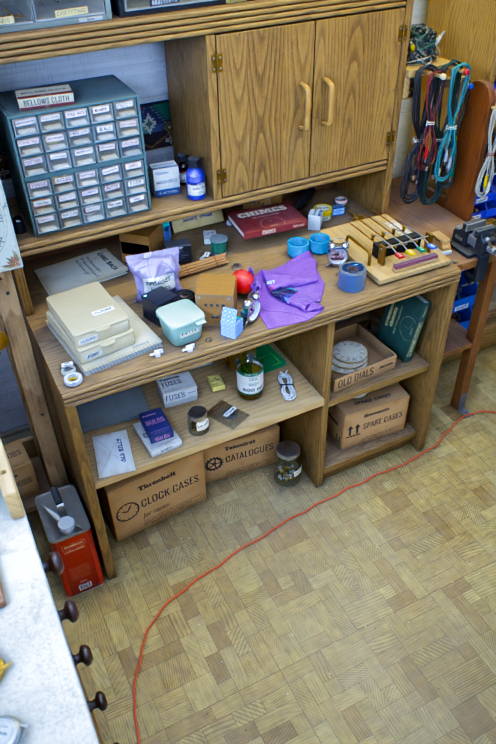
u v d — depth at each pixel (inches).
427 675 65.33
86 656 42.81
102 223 64.73
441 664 66.14
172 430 67.55
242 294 68.15
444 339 76.74
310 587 72.89
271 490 83.30
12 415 86.30
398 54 68.13
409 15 66.16
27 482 74.22
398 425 85.70
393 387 84.13
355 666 66.13
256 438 82.61
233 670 66.04
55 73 65.72
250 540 77.68
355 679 65.15
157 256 65.31
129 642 68.44
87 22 54.51
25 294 64.48
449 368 100.62
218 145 64.87
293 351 77.33
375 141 72.97
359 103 69.33
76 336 57.60
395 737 61.05
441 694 63.91
